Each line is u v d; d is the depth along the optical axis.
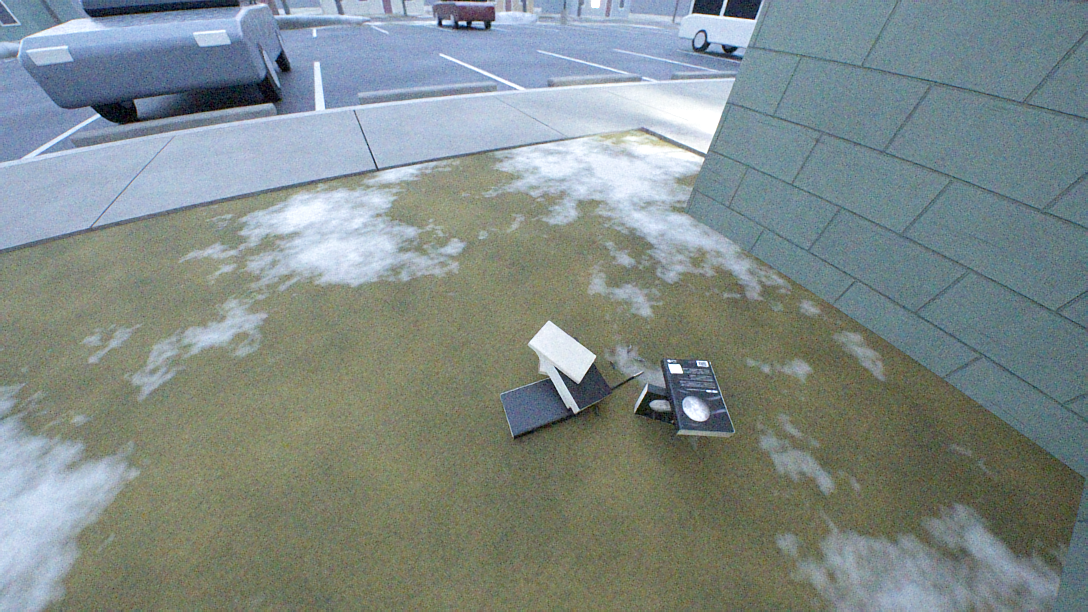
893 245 0.990
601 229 1.544
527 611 0.575
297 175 1.857
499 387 0.914
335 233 1.452
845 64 0.938
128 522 0.629
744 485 0.743
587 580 0.611
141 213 1.520
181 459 0.730
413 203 1.673
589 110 3.120
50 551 0.577
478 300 1.165
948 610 0.568
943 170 0.832
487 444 0.797
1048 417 0.784
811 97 1.048
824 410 0.889
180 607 0.542
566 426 0.838
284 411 0.834
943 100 0.785
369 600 0.574
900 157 0.904
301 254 1.331
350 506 0.685
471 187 1.828
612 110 3.158
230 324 1.042
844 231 1.100
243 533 0.635
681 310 1.163
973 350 0.891
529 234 1.490
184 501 0.668
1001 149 0.725
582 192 1.827
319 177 1.840
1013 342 0.810
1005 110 0.697
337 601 0.570
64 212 1.526
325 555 0.619
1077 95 0.599
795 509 0.706
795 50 1.037
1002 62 0.674
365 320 1.077
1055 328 0.732
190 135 2.408
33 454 0.707
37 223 1.446
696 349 1.036
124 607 0.532
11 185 1.773
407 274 1.257
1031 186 0.700
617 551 0.646
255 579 0.583
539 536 0.662
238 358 0.947
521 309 1.140
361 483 0.720
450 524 0.671
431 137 2.388
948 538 0.658
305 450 0.765
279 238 1.413
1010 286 0.785
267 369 0.924
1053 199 0.676
